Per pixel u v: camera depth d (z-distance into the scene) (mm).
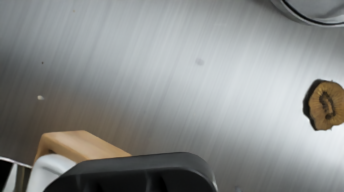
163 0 408
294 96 449
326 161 465
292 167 457
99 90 404
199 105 427
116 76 406
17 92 388
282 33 438
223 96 431
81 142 292
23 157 396
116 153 299
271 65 439
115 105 409
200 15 417
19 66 386
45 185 285
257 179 450
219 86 429
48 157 274
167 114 421
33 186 281
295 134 454
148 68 412
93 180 128
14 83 387
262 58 436
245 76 434
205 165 143
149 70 412
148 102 416
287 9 416
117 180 128
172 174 127
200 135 431
